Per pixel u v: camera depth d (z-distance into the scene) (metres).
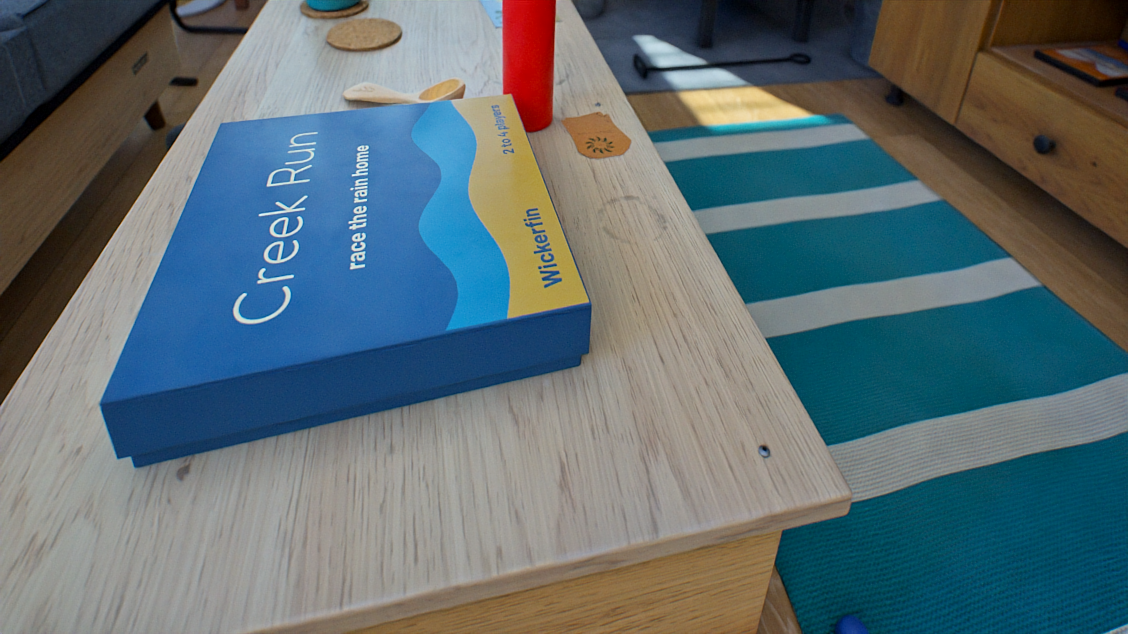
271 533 0.303
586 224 0.516
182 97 1.512
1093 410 0.859
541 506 0.319
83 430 0.344
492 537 0.306
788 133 1.476
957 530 0.713
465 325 0.354
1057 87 1.168
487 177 0.480
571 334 0.377
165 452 0.328
